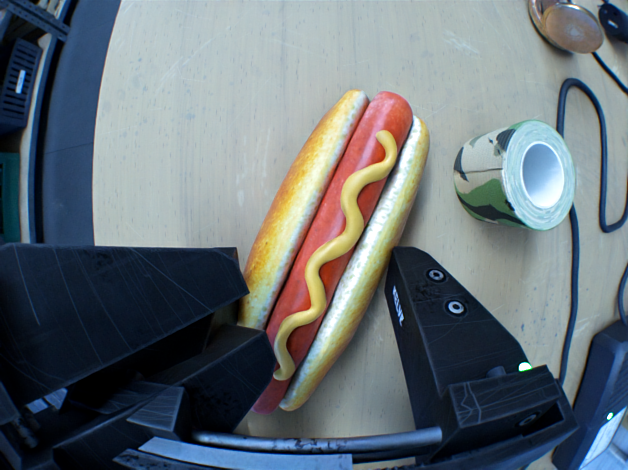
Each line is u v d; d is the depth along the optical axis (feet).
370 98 0.510
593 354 0.546
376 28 0.494
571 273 0.555
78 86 3.207
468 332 0.289
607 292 0.567
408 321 0.338
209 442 0.208
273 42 0.494
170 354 0.266
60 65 3.138
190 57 0.493
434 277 0.366
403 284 0.365
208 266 0.257
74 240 3.455
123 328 0.197
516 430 0.211
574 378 0.594
